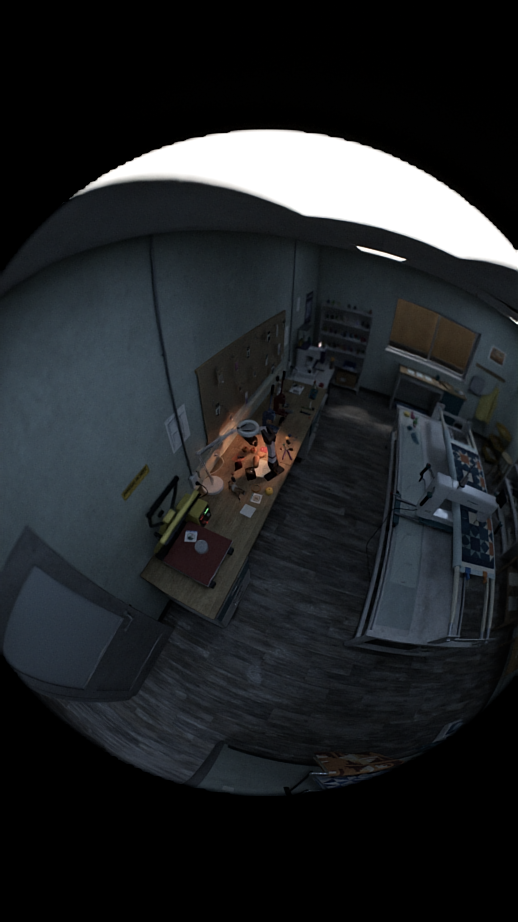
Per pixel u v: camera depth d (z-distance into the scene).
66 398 0.815
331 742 1.223
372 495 3.290
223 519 2.051
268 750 1.193
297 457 3.617
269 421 2.884
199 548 1.696
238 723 1.440
